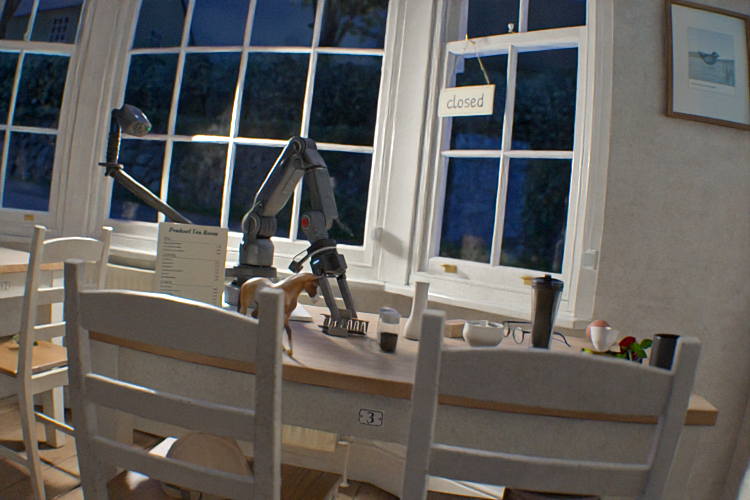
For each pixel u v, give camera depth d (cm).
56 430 205.2
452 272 209.2
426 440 78.8
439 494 120.4
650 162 166.2
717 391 161.4
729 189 161.2
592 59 173.0
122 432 114.7
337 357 112.7
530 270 189.8
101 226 255.2
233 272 154.7
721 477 160.0
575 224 175.6
